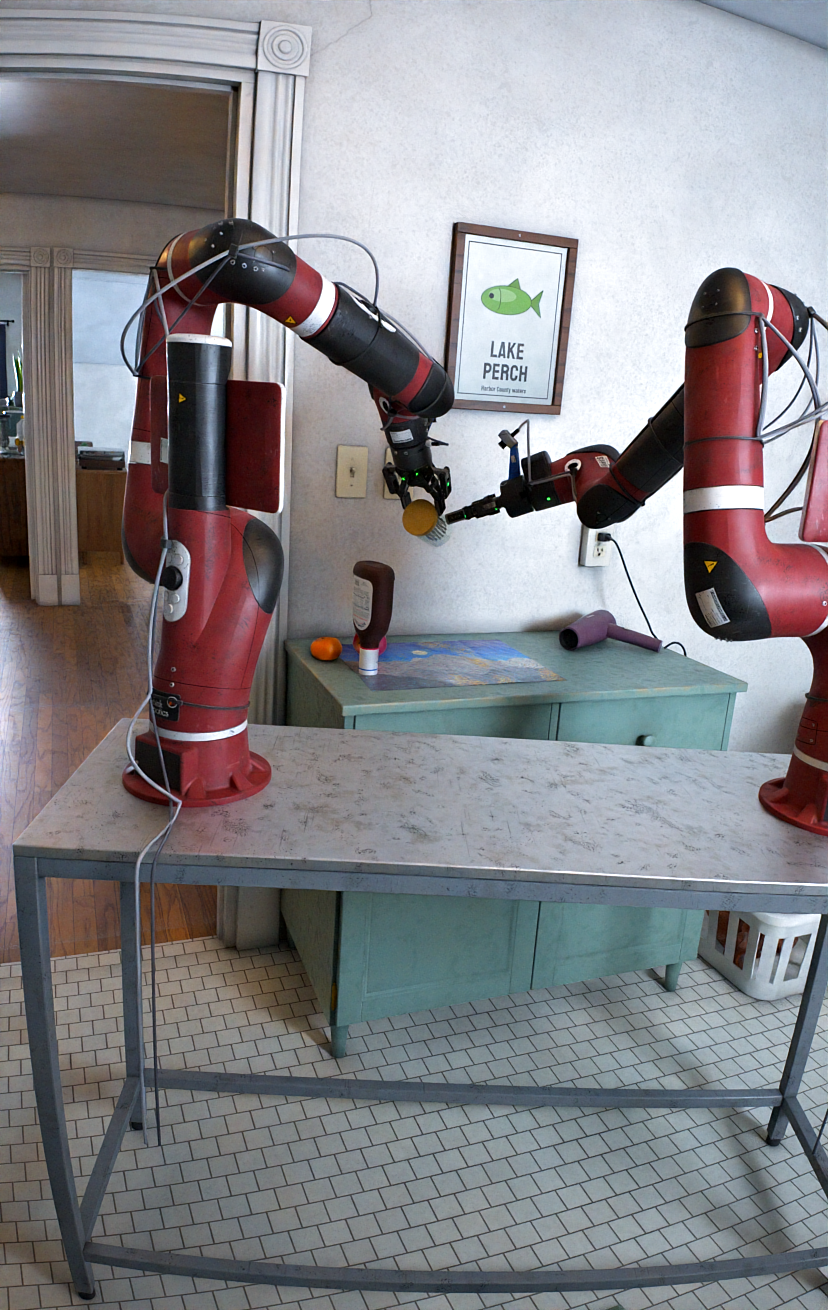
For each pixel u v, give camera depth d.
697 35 2.139
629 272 2.245
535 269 2.150
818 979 1.661
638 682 2.002
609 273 2.228
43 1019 1.160
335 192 1.955
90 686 4.284
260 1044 1.999
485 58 1.985
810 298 2.453
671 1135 1.802
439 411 1.515
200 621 1.212
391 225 2.015
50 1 1.642
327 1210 1.578
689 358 1.270
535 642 2.293
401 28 1.905
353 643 2.031
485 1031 2.090
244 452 1.174
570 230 2.164
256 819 1.200
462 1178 1.673
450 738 1.538
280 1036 2.029
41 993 1.150
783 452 2.553
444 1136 1.775
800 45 2.242
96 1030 2.001
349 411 2.090
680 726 2.042
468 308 2.118
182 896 2.562
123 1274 1.382
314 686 1.953
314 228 1.960
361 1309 1.369
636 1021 2.158
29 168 4.469
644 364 2.327
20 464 6.627
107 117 3.562
